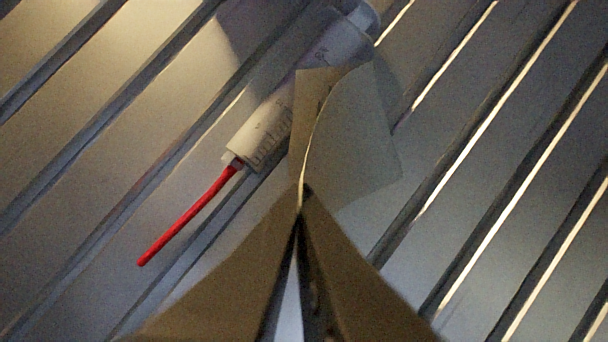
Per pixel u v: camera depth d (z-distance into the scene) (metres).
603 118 0.211
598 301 0.205
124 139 0.181
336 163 0.156
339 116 0.149
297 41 0.197
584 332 0.200
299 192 0.096
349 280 0.061
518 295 0.204
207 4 0.197
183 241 0.179
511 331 0.192
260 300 0.054
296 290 0.182
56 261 0.172
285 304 0.181
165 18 0.190
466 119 0.202
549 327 0.194
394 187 0.193
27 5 0.183
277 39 0.208
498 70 0.208
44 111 0.179
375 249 0.201
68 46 0.188
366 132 0.171
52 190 0.175
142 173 0.181
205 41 0.191
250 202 0.185
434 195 0.196
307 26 0.198
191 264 0.180
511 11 0.213
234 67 0.191
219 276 0.058
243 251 0.066
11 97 0.180
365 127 0.170
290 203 0.086
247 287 0.057
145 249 0.177
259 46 0.194
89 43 0.185
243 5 0.196
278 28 0.198
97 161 0.179
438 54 0.218
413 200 0.206
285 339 0.179
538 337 0.193
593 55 0.215
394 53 0.202
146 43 0.188
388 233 0.203
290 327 0.180
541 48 0.213
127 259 0.175
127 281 0.174
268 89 0.192
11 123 0.177
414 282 0.189
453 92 0.203
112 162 0.180
